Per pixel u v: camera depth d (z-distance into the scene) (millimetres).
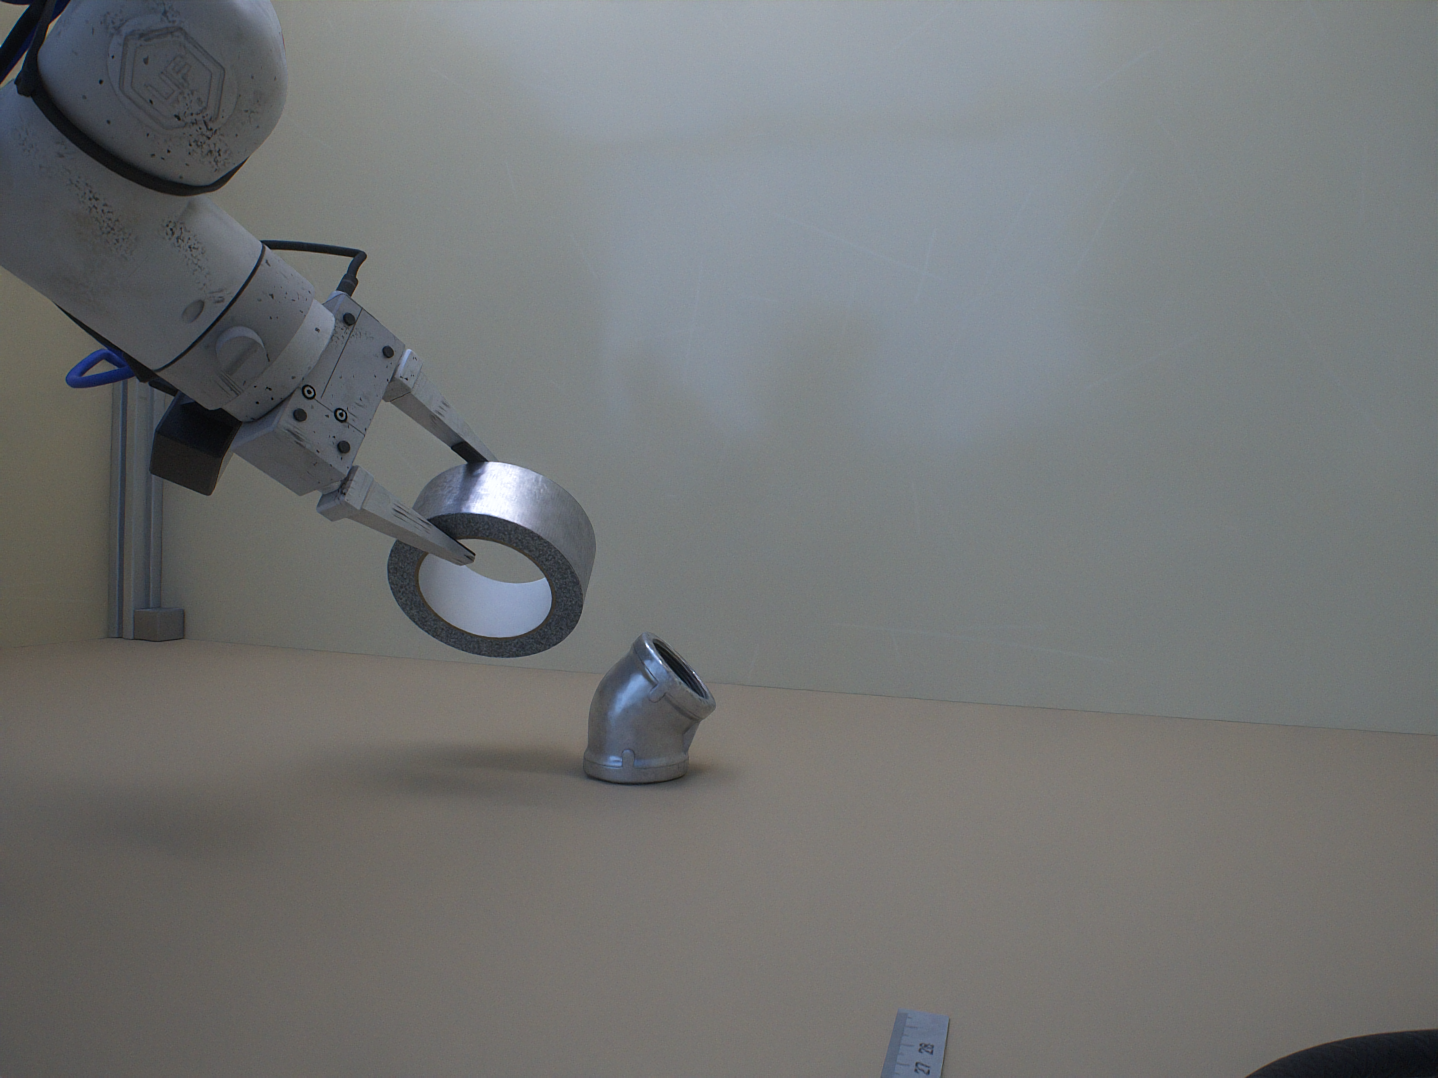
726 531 868
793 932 327
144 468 1062
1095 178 766
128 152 326
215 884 352
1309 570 717
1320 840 437
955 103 801
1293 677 721
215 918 322
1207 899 363
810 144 841
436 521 492
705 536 874
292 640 1027
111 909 325
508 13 940
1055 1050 252
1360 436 706
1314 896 366
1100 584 766
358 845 403
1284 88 720
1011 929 333
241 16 314
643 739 516
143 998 265
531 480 520
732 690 832
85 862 368
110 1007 259
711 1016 268
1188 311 744
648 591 892
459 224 958
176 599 1081
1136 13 754
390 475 985
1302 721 719
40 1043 238
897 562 818
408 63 978
